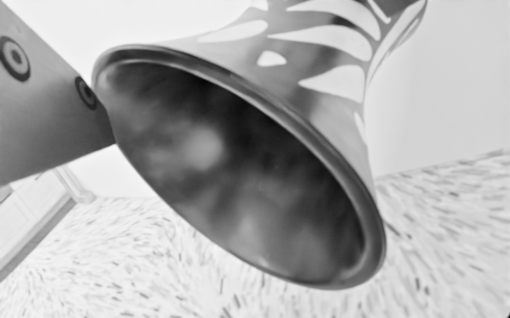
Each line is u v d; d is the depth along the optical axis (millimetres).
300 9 68
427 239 204
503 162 179
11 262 2214
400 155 289
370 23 65
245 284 335
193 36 64
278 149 85
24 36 61
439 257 179
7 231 2232
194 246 459
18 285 638
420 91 252
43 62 62
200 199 93
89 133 63
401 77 265
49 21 619
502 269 117
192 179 96
